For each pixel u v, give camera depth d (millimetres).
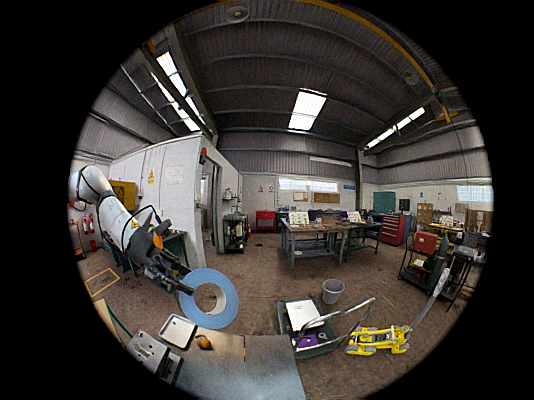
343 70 1729
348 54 1100
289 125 4852
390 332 324
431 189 2460
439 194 2020
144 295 579
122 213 92
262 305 1171
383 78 1367
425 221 2753
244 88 2568
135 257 93
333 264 2214
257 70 2035
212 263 2045
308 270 2062
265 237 4121
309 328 649
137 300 417
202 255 1561
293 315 812
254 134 5101
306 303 970
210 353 153
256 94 3025
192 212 1408
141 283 726
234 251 2781
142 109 1409
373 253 2427
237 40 878
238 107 3575
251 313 1013
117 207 83
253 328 791
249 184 5043
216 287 221
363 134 4657
